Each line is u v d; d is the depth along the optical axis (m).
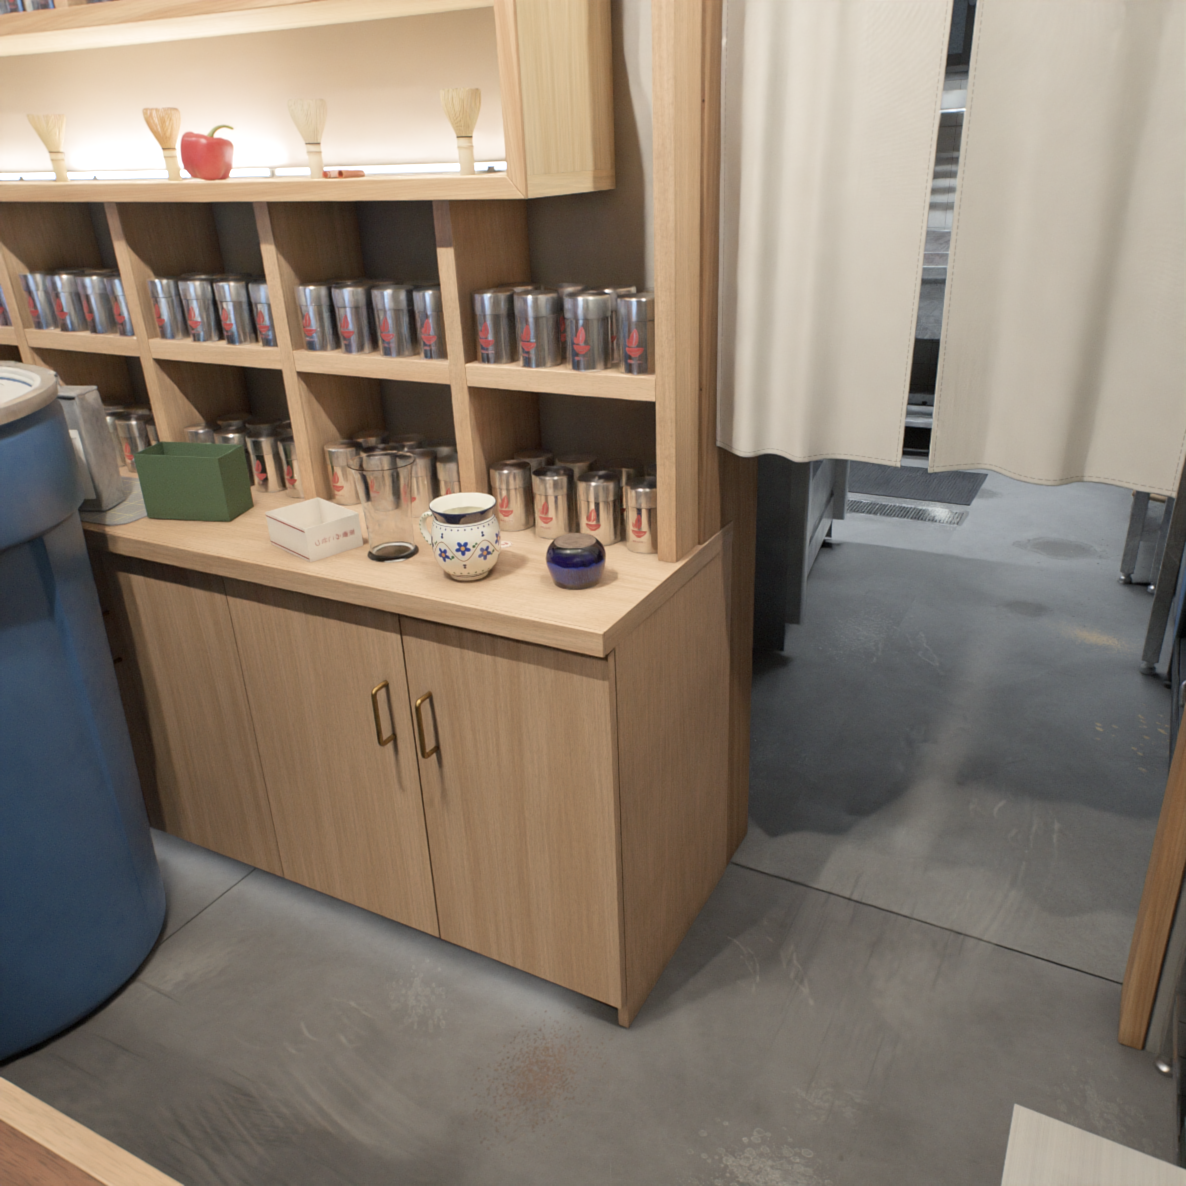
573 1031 1.592
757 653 2.745
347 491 1.773
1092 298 1.192
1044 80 1.162
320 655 1.579
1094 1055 1.524
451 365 1.535
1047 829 2.010
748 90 1.281
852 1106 1.455
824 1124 1.430
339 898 1.811
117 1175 0.362
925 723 2.385
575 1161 1.392
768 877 1.905
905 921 1.788
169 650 1.770
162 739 1.890
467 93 1.516
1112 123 1.120
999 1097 1.462
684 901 1.739
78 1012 1.633
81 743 1.559
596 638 1.279
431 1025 1.615
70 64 1.874
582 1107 1.468
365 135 1.629
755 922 1.797
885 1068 1.511
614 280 1.578
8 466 1.347
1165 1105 1.446
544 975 1.614
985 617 2.897
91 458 1.748
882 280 1.310
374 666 1.528
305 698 1.639
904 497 3.879
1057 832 2.000
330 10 1.441
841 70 1.237
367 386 1.857
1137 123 1.128
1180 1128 1.237
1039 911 1.801
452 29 1.490
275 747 1.730
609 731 1.350
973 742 2.304
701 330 1.408
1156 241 1.165
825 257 1.317
